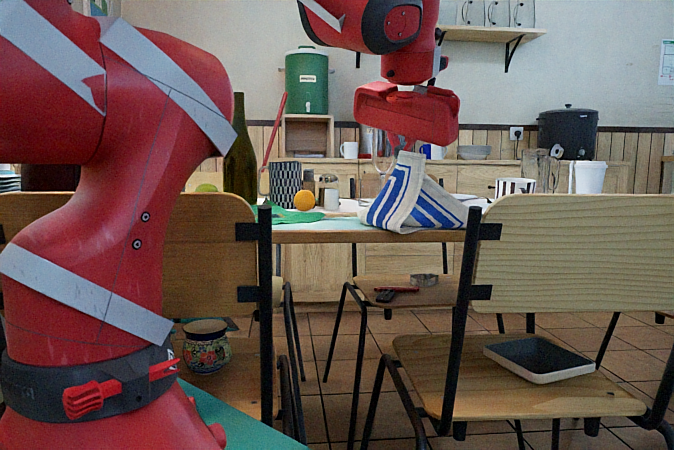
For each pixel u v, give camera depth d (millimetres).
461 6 3031
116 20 331
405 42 694
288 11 2924
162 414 351
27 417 326
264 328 653
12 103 287
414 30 695
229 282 628
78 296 324
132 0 2823
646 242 647
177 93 360
